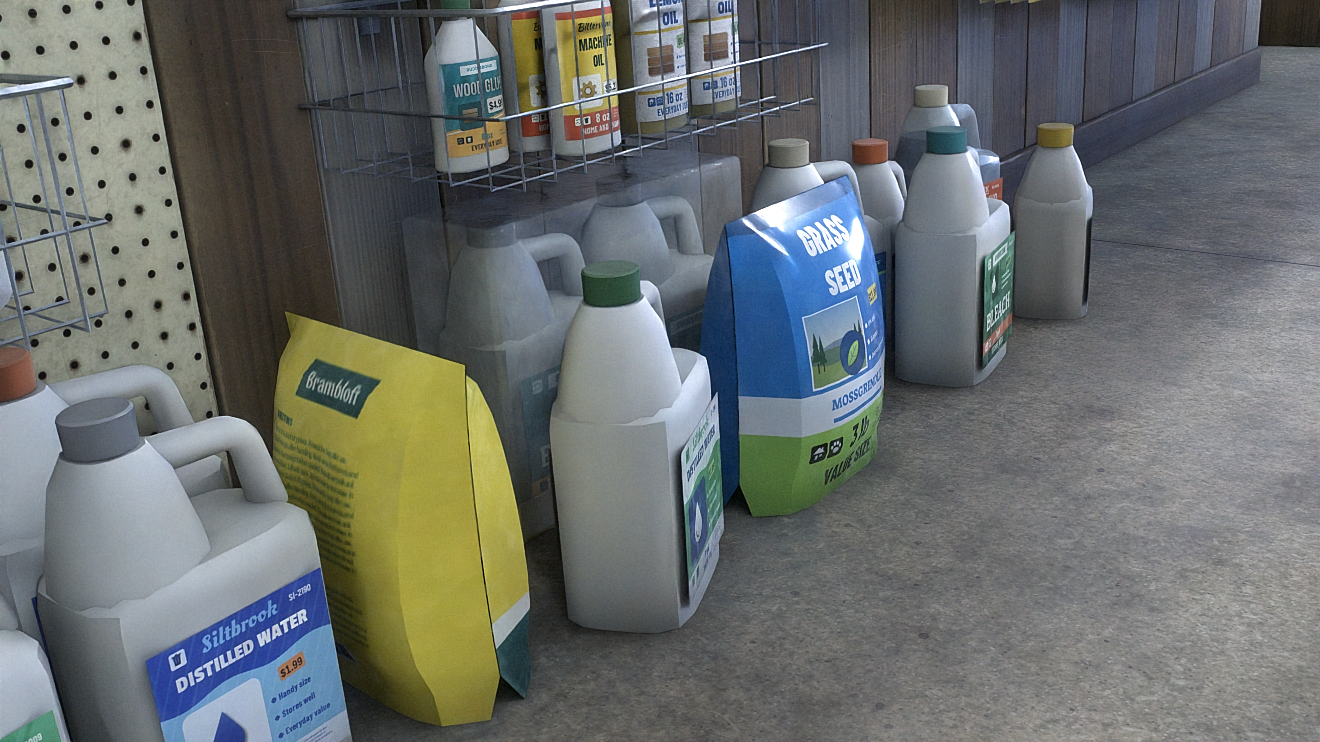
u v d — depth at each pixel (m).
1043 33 2.280
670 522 1.001
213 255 1.061
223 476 0.929
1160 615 1.004
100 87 0.933
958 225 1.426
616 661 0.995
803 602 1.060
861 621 1.027
